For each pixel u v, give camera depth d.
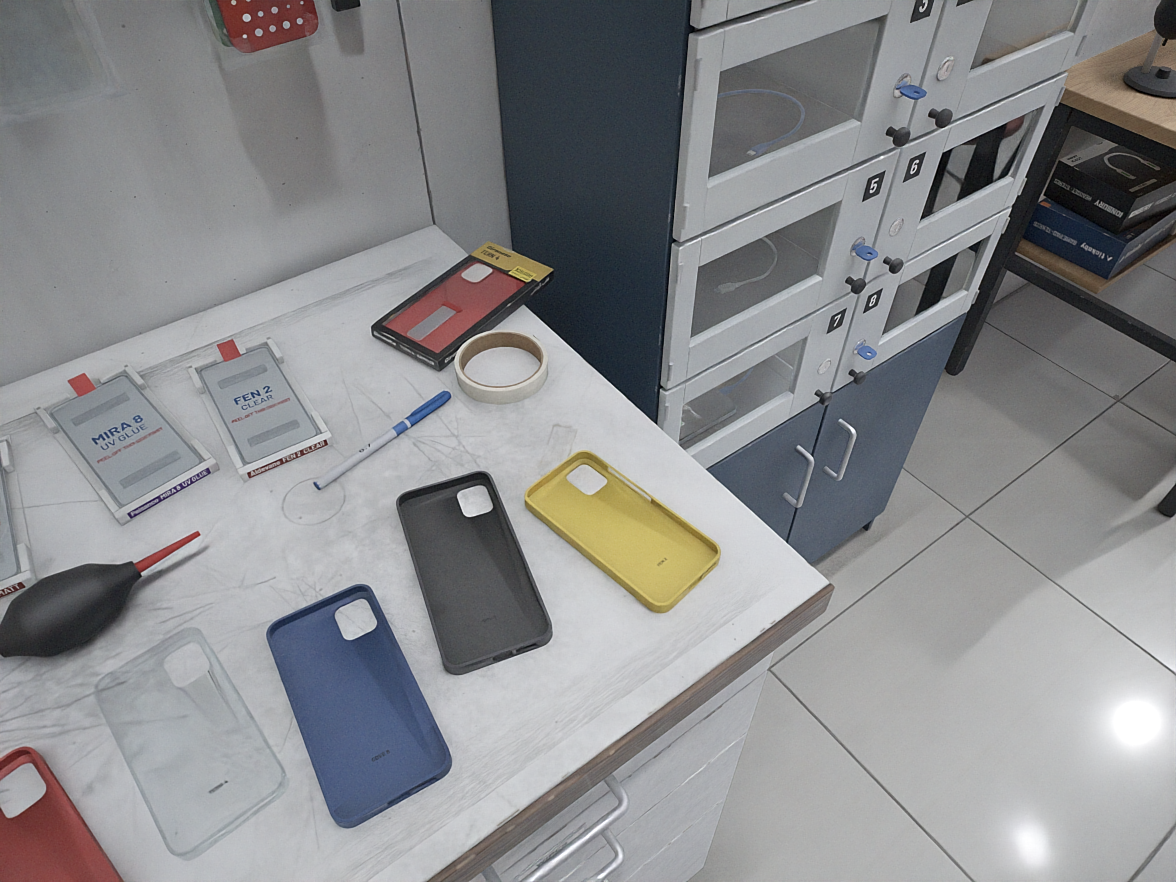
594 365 1.017
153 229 0.784
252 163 0.803
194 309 0.857
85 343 0.809
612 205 0.827
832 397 1.137
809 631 1.592
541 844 0.656
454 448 0.724
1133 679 1.526
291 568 0.638
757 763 1.419
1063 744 1.442
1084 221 1.719
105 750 0.542
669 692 0.570
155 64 0.703
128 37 0.679
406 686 0.570
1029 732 1.457
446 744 0.534
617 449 0.723
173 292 0.833
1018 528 1.760
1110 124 1.529
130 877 0.490
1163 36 1.430
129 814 0.514
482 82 0.902
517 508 0.679
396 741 0.544
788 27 0.685
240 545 0.653
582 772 0.532
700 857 1.137
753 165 0.771
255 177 0.813
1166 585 1.664
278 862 0.496
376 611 0.610
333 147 0.843
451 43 0.853
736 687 0.726
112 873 0.482
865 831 1.344
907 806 1.371
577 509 0.676
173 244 0.804
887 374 1.264
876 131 0.854
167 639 0.597
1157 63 1.601
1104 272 1.725
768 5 0.657
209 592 0.624
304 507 0.679
